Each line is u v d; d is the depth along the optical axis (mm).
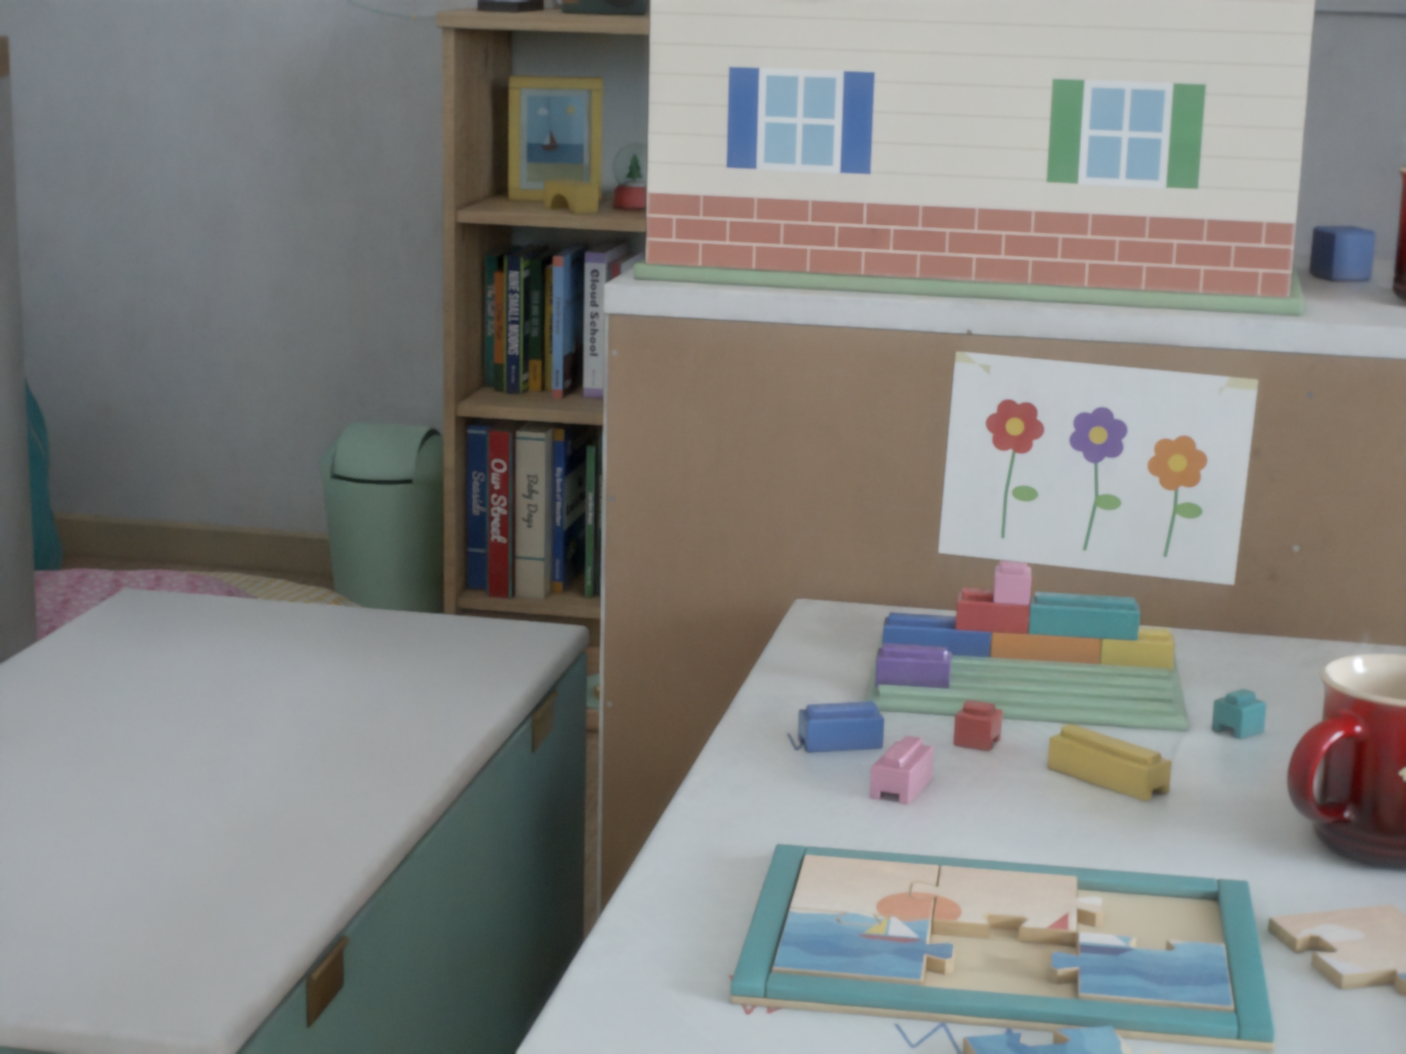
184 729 1789
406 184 3725
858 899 1184
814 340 1715
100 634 2014
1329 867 1270
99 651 1969
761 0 1690
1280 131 1640
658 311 1733
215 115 3760
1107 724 1484
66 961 1395
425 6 3651
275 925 1451
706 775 1383
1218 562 1694
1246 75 1636
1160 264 1678
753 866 1253
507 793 1846
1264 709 1474
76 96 3799
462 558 3549
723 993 1105
